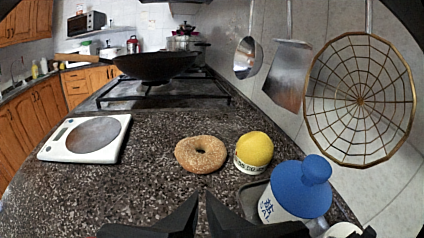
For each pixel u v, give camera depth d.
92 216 0.116
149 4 1.500
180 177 0.203
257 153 0.194
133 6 1.458
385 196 0.053
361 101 0.081
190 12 1.545
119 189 0.165
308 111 0.205
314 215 0.084
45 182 0.123
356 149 0.113
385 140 0.072
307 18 0.171
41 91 0.918
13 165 0.418
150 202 0.158
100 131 0.246
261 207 0.137
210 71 0.818
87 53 1.285
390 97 0.065
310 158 0.109
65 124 0.250
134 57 0.562
